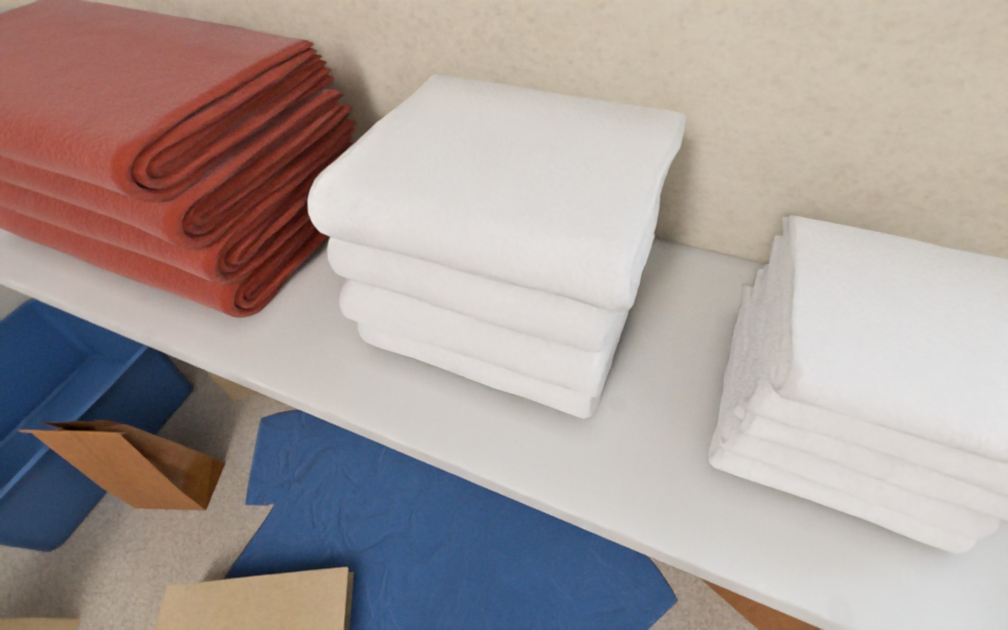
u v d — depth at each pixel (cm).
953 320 24.9
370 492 81.7
